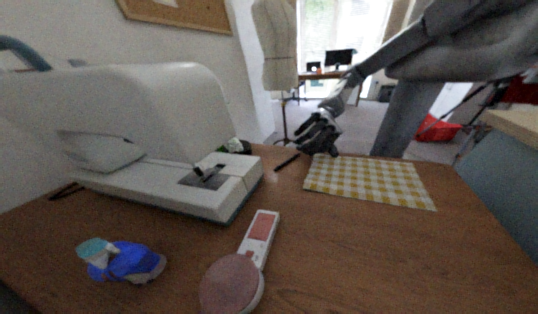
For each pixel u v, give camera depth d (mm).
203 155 214
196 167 278
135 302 207
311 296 201
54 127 241
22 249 279
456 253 234
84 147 294
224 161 355
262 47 1127
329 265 230
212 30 778
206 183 292
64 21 398
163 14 581
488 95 1092
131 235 291
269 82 1240
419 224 276
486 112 366
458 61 549
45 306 208
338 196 342
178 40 656
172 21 608
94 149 306
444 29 477
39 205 372
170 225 304
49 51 386
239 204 311
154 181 307
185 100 176
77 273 241
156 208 343
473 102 1902
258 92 1751
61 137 266
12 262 261
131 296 212
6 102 226
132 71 139
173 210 313
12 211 360
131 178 319
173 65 176
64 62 409
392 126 886
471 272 213
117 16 481
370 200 326
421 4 579
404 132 928
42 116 226
